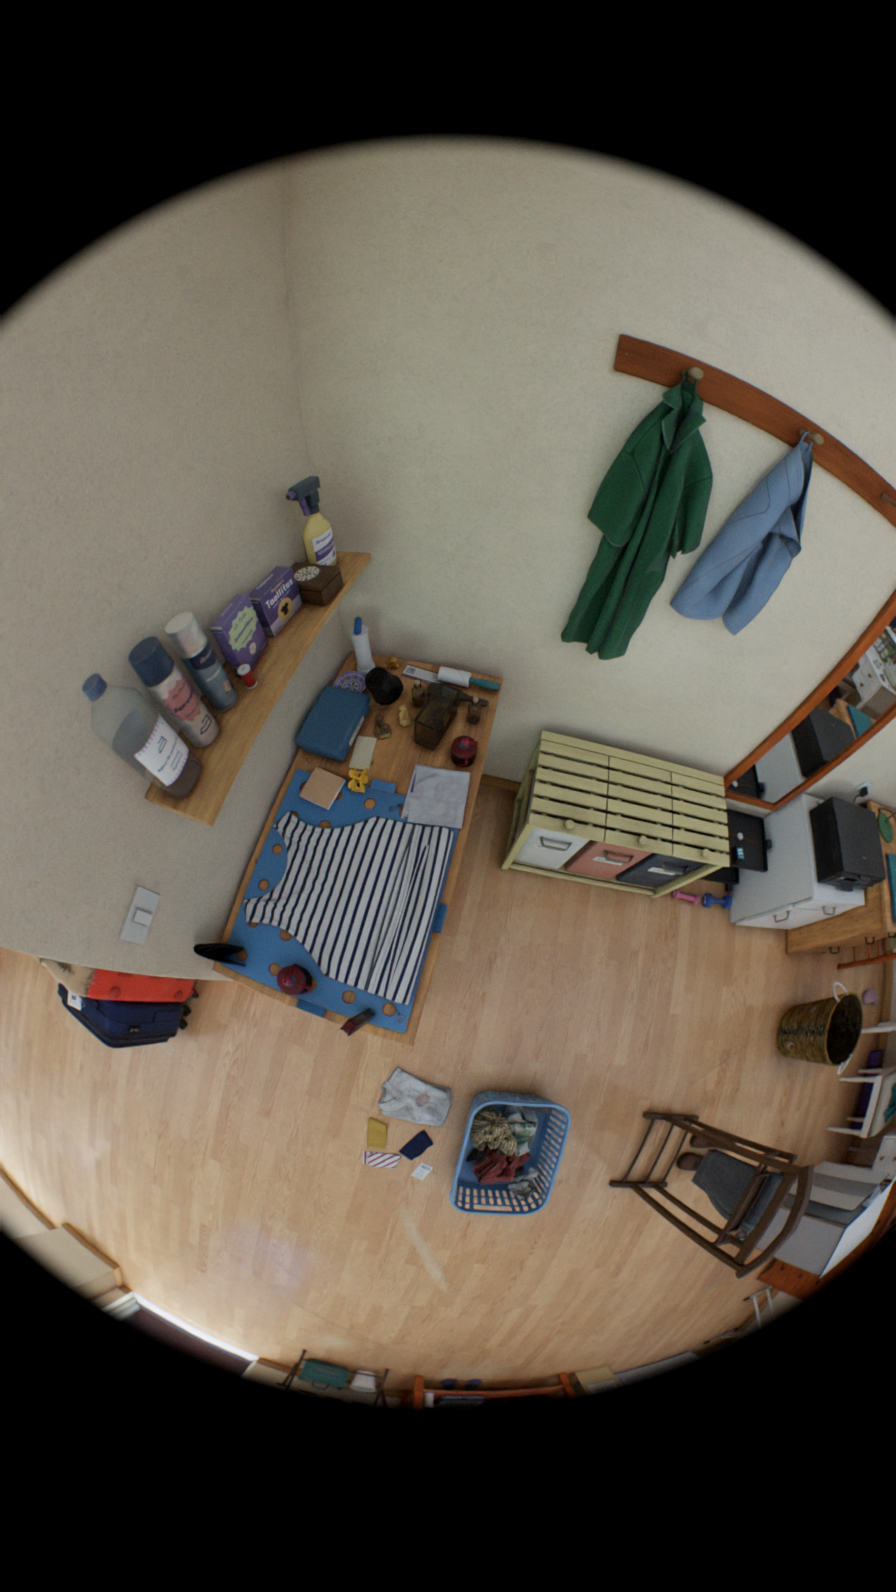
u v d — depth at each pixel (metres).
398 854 0.981
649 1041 1.363
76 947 0.409
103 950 0.474
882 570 0.463
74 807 0.413
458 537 0.889
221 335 0.289
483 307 0.363
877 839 1.005
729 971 1.493
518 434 0.616
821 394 0.233
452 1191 0.882
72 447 0.206
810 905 1.138
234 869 0.923
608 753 1.376
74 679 0.375
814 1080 1.065
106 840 0.488
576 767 1.344
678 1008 1.429
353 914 0.903
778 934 1.560
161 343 0.207
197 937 0.778
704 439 0.481
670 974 1.515
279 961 0.839
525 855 1.632
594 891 1.726
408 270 0.290
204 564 0.571
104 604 0.390
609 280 0.241
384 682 1.092
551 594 0.973
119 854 0.521
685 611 0.828
